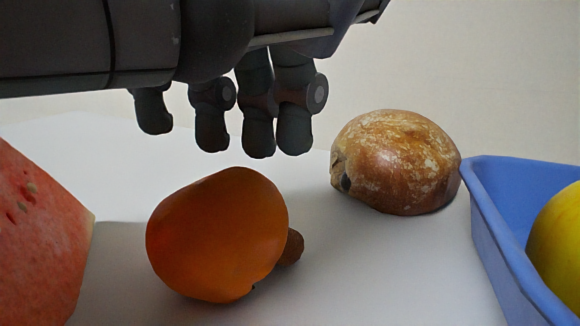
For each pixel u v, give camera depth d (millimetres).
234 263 129
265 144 159
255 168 300
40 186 157
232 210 130
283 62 128
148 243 134
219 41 64
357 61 357
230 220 129
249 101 157
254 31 73
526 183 209
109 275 162
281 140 144
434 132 242
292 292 160
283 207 149
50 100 502
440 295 165
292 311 149
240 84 153
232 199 133
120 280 160
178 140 359
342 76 366
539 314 102
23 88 52
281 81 135
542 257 128
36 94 56
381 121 247
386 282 171
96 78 57
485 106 333
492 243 152
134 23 53
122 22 52
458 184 252
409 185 223
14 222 129
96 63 54
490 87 327
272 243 140
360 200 243
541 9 298
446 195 244
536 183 208
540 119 322
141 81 63
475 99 334
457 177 245
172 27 57
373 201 234
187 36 61
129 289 155
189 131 392
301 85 133
